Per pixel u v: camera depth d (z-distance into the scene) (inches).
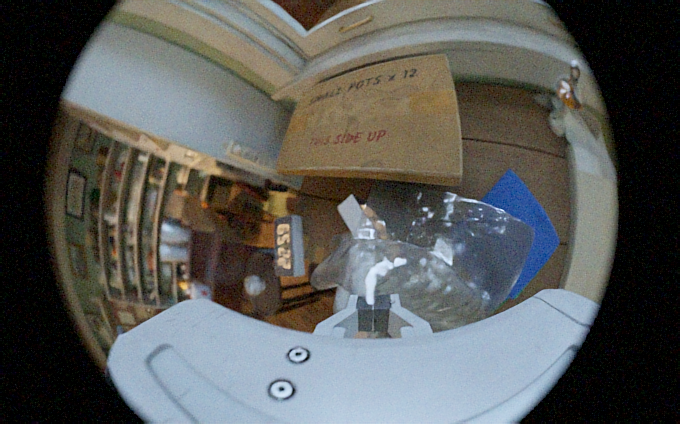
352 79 10.89
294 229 15.41
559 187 3.50
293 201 54.22
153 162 48.17
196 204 30.72
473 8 3.37
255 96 19.99
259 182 60.97
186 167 57.84
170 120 11.90
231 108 17.79
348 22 9.71
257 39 10.64
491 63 5.82
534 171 5.17
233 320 2.05
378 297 3.37
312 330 39.46
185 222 16.77
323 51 14.07
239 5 6.99
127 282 33.17
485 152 7.83
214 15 6.41
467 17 4.52
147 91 8.17
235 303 21.33
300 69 15.29
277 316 49.12
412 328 2.05
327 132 10.99
